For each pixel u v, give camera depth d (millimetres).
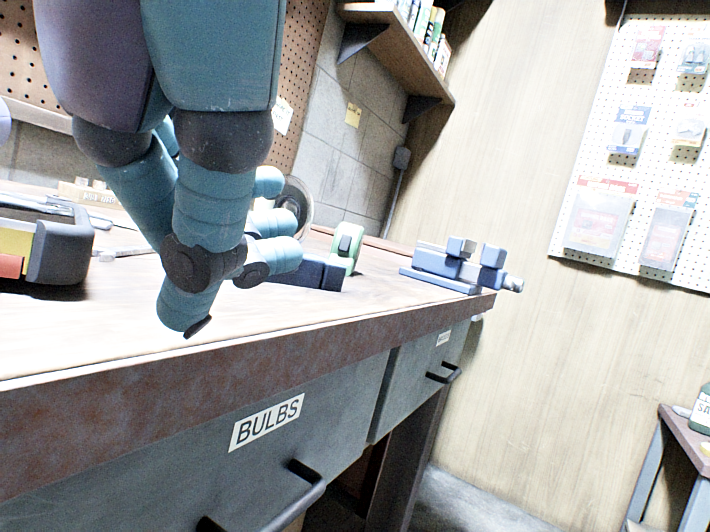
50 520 197
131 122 96
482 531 1640
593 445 1740
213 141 92
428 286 792
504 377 1902
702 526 1102
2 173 741
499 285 829
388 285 654
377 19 1375
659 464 1596
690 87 1598
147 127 101
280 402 349
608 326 1724
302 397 379
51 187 813
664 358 1638
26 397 148
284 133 1319
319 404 415
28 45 710
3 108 265
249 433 320
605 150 1721
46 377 154
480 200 1965
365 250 1333
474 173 1980
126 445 191
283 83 1257
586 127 1753
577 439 1767
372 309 429
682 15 1614
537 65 1865
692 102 1595
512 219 1900
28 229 218
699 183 1581
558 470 1797
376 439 613
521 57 1896
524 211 1877
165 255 115
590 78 1771
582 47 1786
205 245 109
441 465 2024
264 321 288
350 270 634
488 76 1959
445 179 2042
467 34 2007
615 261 1697
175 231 110
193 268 112
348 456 529
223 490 312
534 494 1837
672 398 1624
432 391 861
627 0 1633
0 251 215
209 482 295
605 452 1720
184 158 100
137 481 237
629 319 1692
